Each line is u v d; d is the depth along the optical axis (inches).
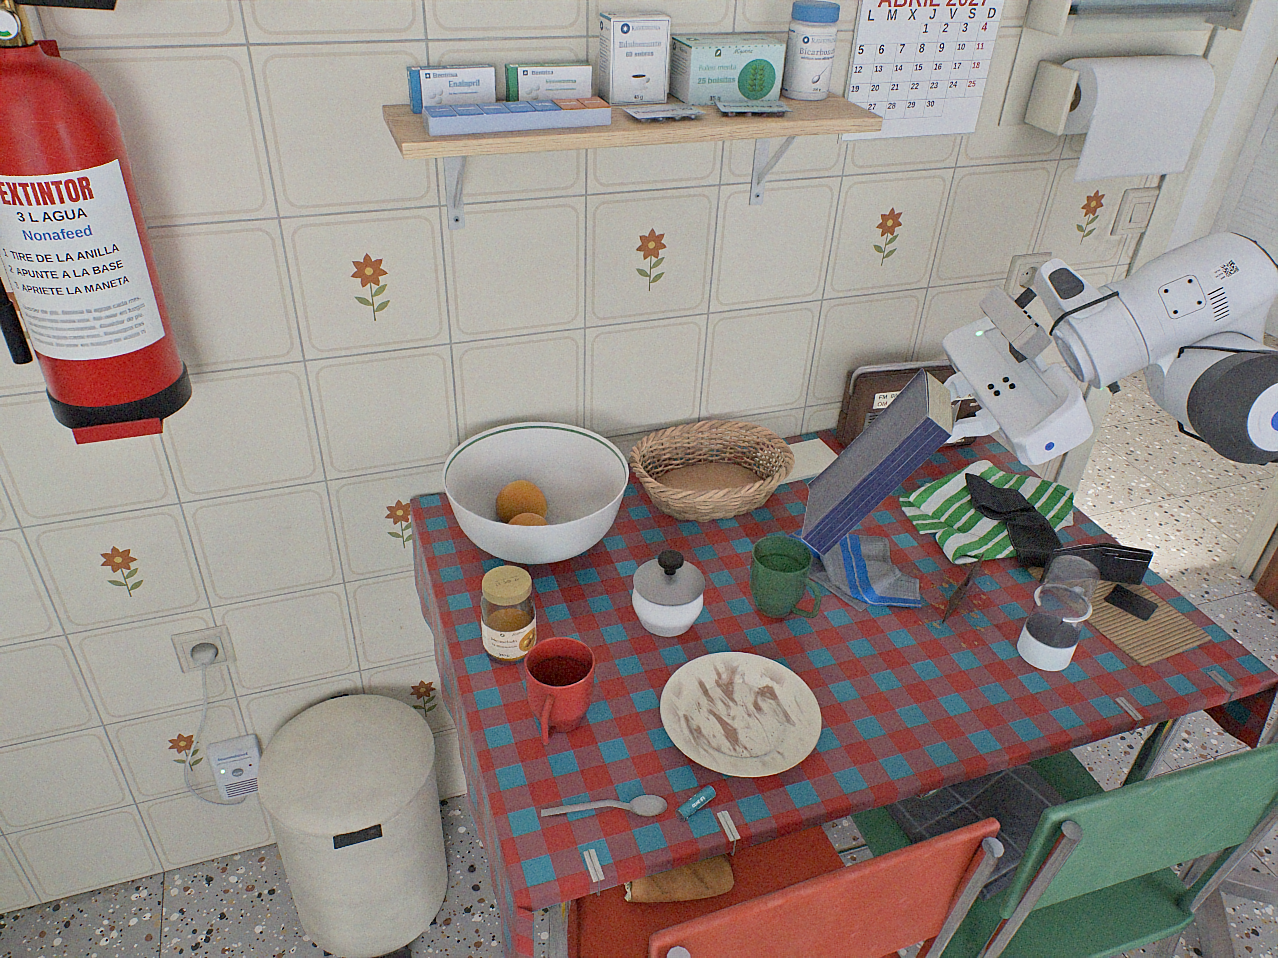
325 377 52.29
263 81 43.37
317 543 58.05
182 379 44.84
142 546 54.22
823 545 37.28
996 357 37.44
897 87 53.93
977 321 39.46
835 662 48.06
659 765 42.41
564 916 41.90
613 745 43.22
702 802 40.37
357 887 59.38
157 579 55.72
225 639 59.25
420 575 56.70
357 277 49.82
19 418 48.00
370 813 56.59
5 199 37.05
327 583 59.94
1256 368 32.02
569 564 53.49
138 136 42.92
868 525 57.59
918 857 36.79
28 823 62.51
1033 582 53.82
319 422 53.66
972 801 55.12
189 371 49.58
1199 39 59.06
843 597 52.04
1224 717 52.58
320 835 55.87
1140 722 46.02
